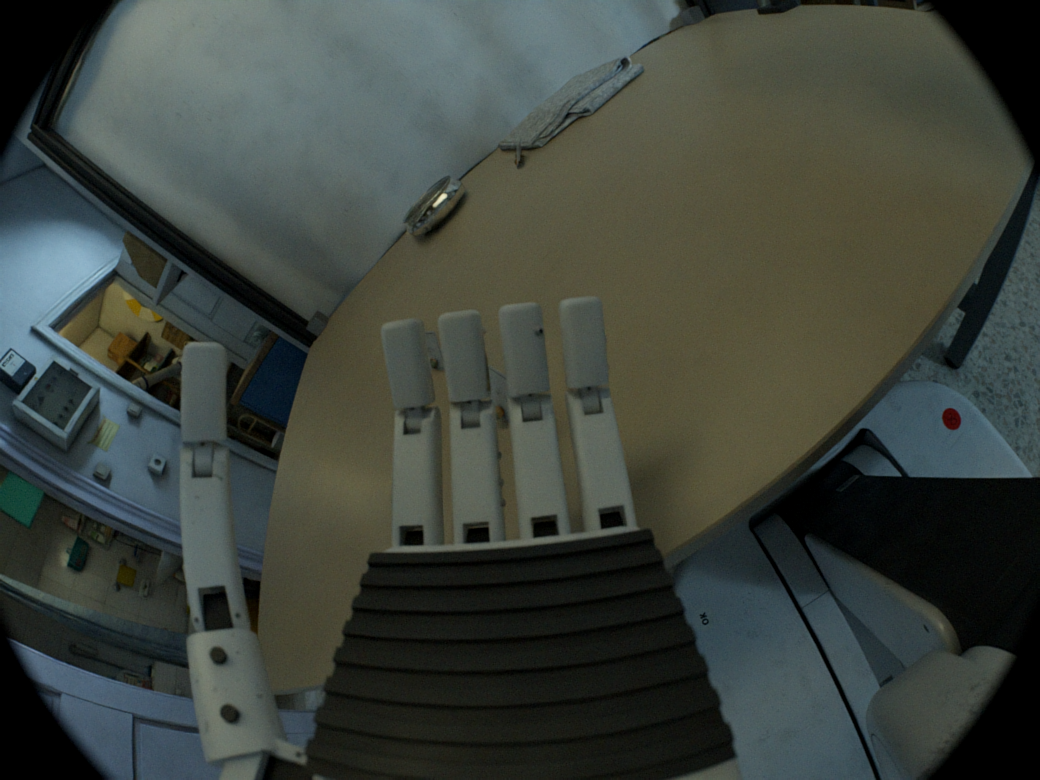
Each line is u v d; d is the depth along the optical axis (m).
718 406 0.138
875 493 0.217
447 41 0.462
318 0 0.325
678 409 0.149
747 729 0.223
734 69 0.262
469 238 0.415
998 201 0.055
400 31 0.419
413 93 0.511
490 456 0.107
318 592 0.255
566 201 0.312
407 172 0.629
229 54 0.331
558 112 0.441
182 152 0.409
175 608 1.687
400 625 0.061
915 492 0.159
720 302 0.159
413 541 0.099
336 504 0.303
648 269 0.202
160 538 1.001
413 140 0.585
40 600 0.559
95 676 0.405
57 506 1.158
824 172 0.144
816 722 0.181
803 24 0.226
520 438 0.109
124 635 0.963
